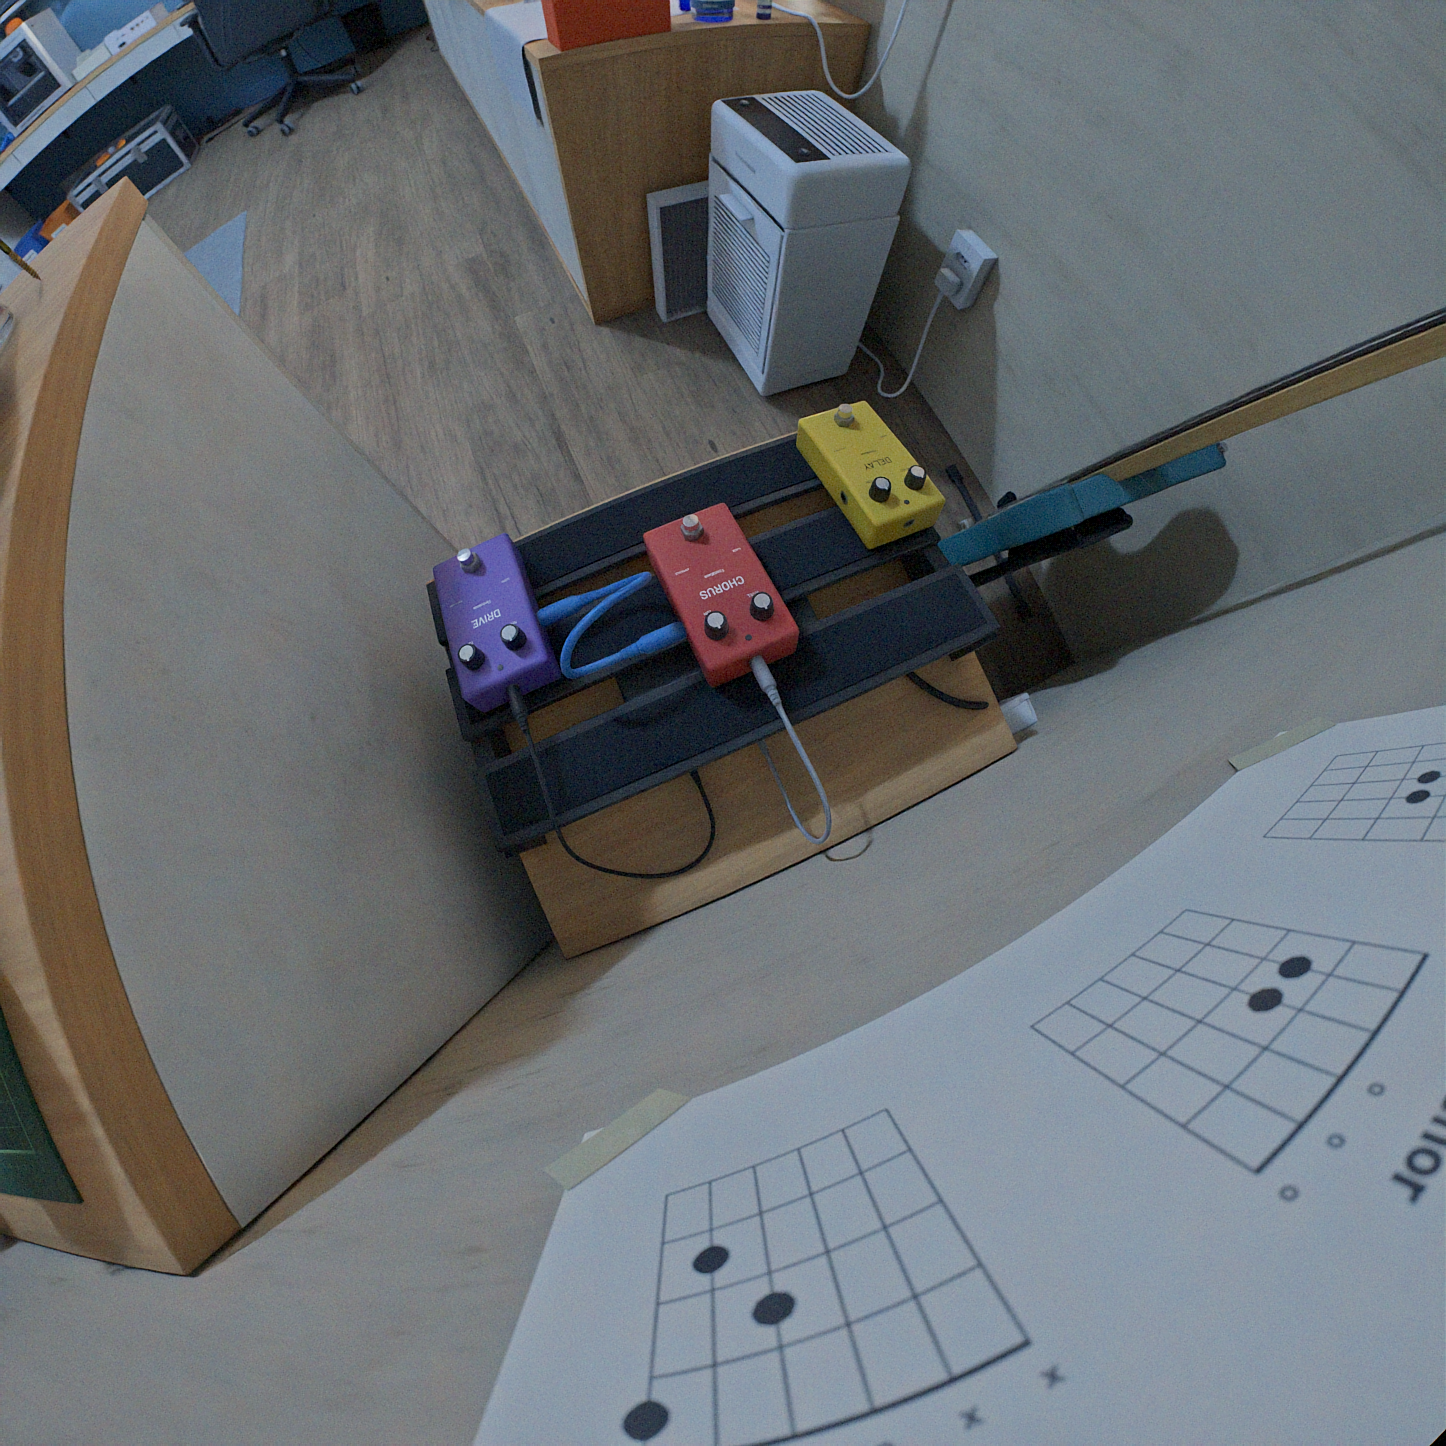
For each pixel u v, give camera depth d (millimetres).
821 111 527
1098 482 478
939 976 154
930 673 446
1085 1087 77
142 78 837
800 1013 173
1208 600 582
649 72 513
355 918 261
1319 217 206
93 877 117
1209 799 152
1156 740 252
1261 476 430
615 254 860
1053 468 772
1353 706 131
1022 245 576
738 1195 91
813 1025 160
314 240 1106
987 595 939
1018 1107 82
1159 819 167
